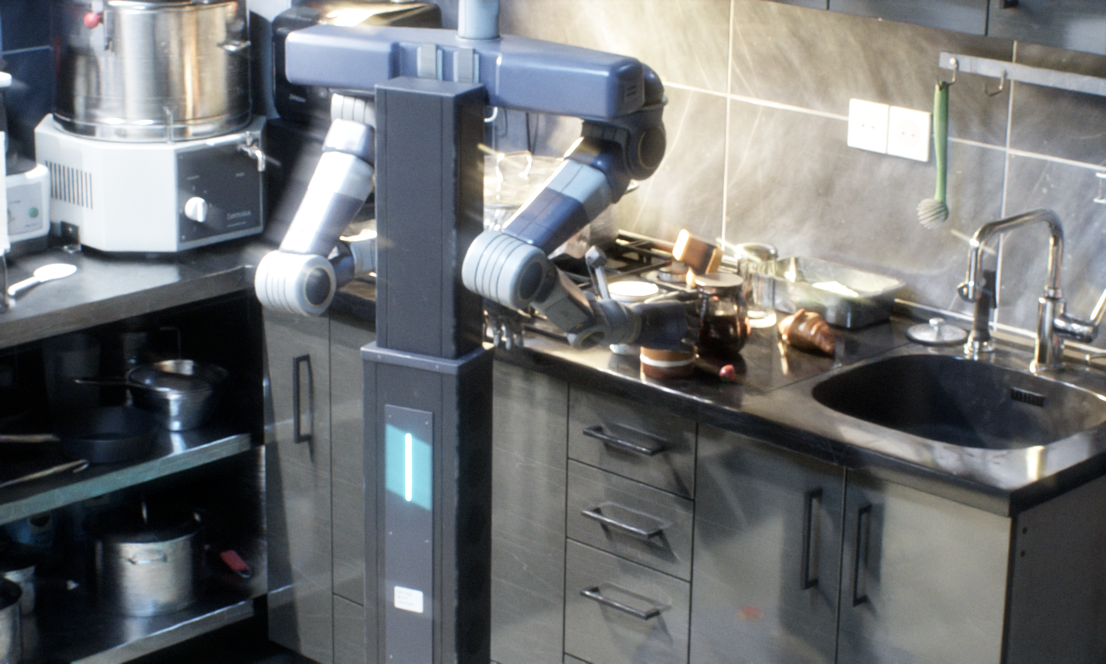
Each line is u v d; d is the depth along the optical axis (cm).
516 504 424.6
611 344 370.6
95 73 455.6
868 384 405.1
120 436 465.1
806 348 411.3
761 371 398.9
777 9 438.9
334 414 454.0
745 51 446.0
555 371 406.1
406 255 348.9
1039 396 400.0
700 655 401.2
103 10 448.2
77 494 443.0
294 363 453.6
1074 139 401.7
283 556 473.6
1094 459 363.0
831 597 379.1
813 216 442.8
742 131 450.3
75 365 489.3
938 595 364.4
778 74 441.8
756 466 384.3
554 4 476.6
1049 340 400.7
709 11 449.9
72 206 465.5
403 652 365.1
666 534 401.0
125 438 450.4
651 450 395.2
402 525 359.2
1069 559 367.3
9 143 485.1
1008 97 408.9
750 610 391.4
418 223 346.6
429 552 358.3
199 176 461.5
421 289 349.2
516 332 402.5
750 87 446.9
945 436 411.9
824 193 440.0
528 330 418.6
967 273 381.6
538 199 344.3
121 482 449.8
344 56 354.5
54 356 483.2
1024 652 363.4
